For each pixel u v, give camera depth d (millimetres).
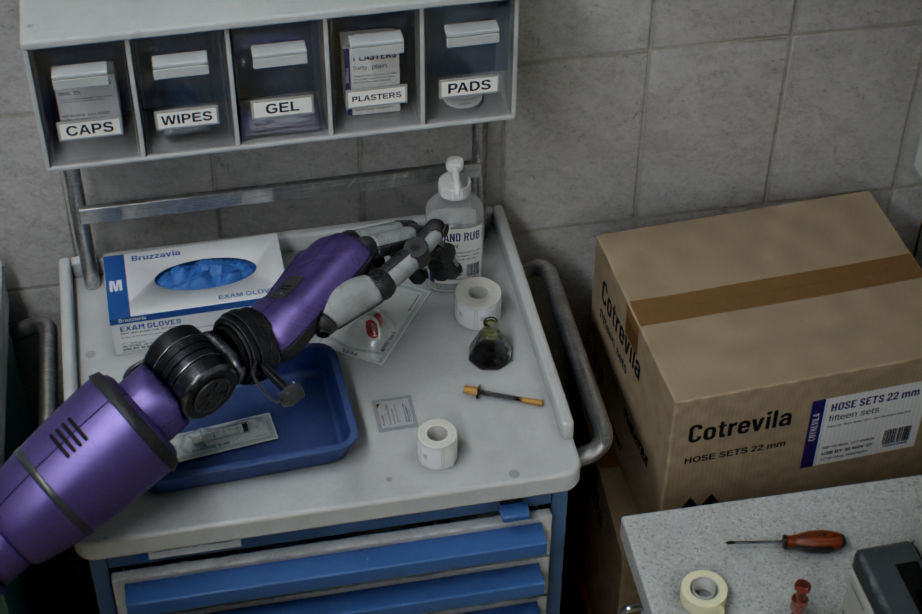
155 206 2294
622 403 2481
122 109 2176
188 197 2296
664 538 2145
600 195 2547
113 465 1930
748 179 2578
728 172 2562
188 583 2125
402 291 2375
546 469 2141
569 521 2866
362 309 2079
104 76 1995
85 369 2266
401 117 2170
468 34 2052
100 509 1949
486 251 2438
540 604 2312
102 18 1991
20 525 1919
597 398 2276
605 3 2321
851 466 2414
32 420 2647
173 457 1976
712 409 2260
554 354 2753
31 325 2391
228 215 2449
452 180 2276
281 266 2316
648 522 2164
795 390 2275
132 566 2216
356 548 2162
